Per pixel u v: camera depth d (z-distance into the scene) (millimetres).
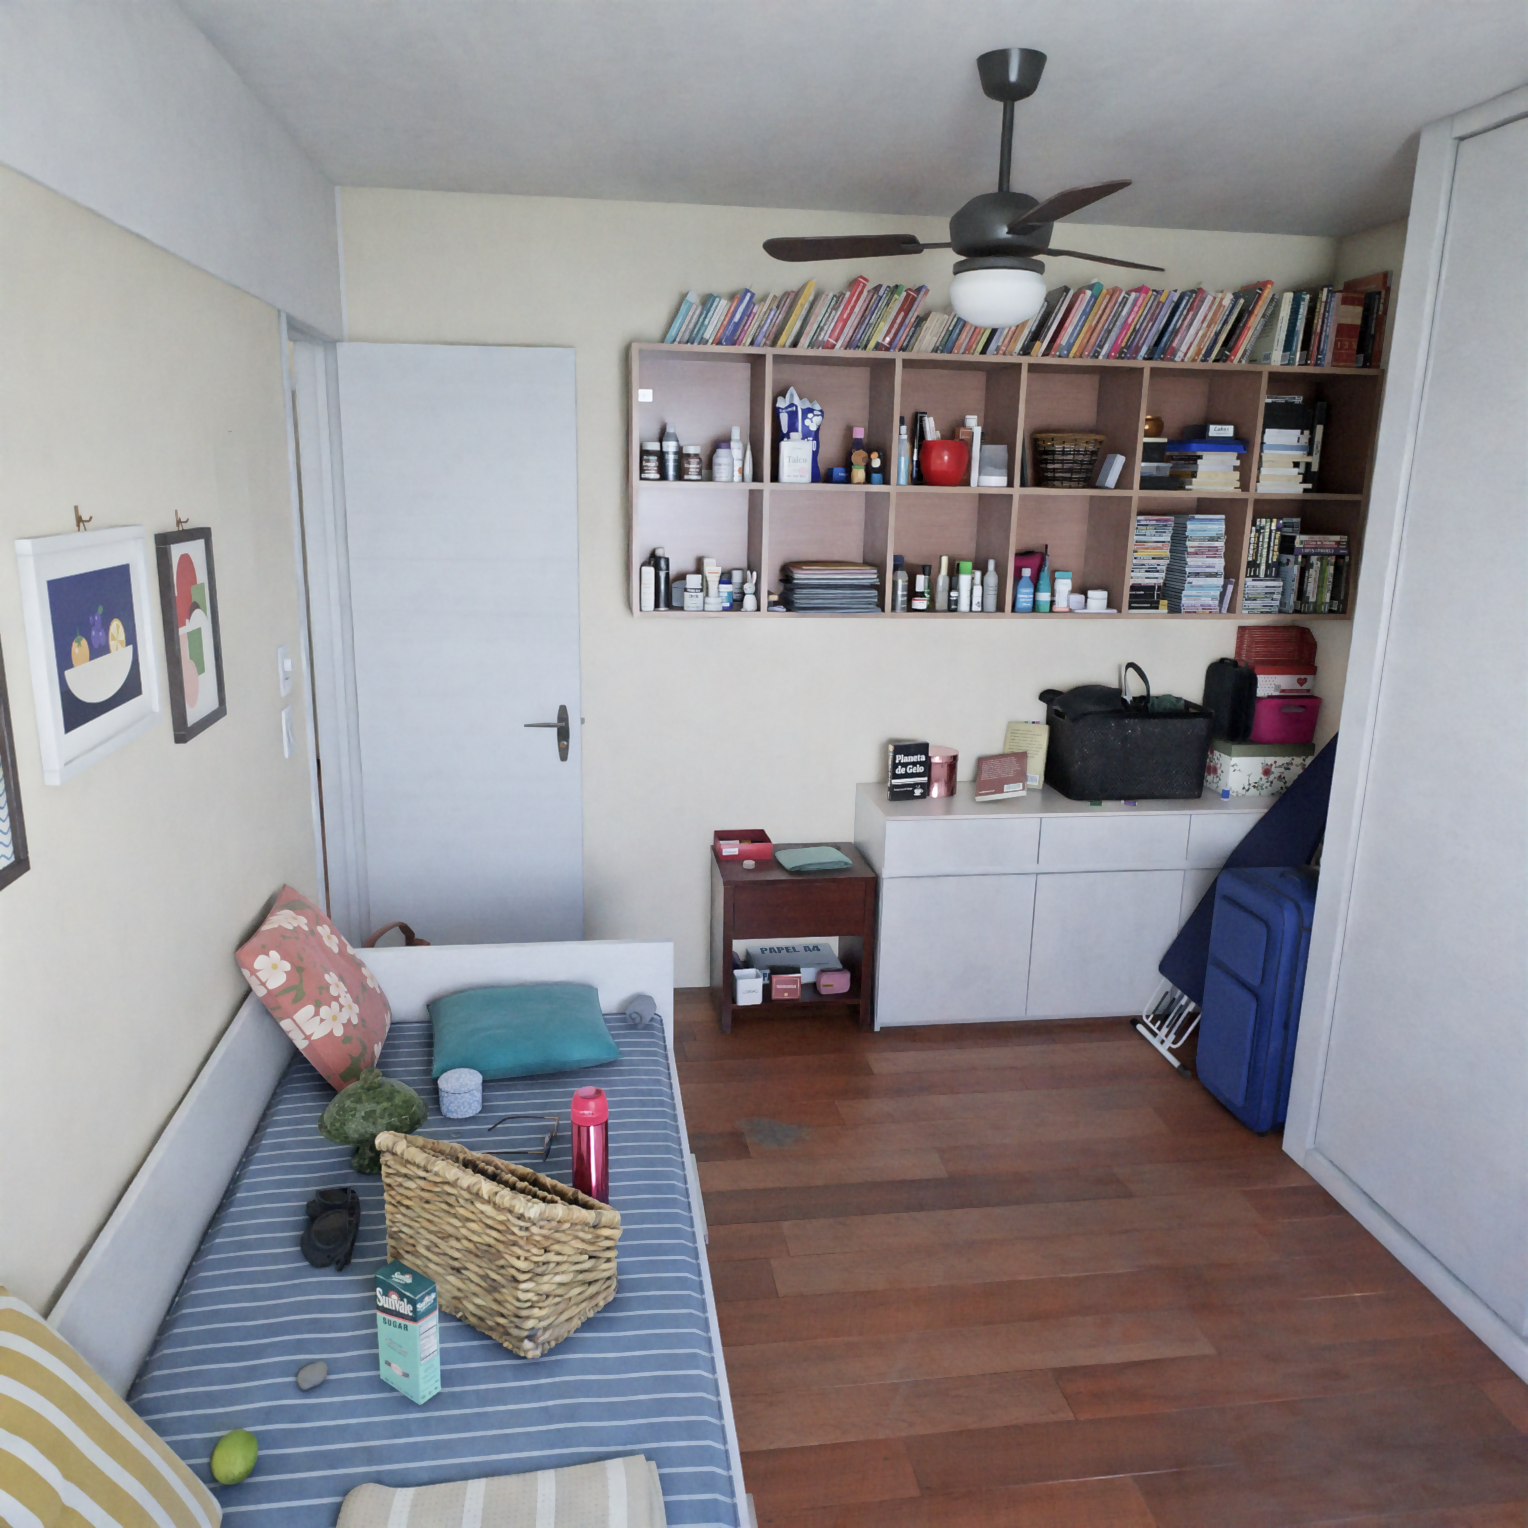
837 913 3919
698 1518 1539
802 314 3617
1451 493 2690
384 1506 1509
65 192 1675
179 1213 1991
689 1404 1727
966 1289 2743
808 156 3118
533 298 3704
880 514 3787
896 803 3963
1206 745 4050
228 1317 1880
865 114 2743
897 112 2722
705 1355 1835
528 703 3875
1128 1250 2893
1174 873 3997
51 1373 1340
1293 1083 3289
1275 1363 2532
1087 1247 2901
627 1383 1761
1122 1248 2900
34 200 1603
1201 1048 3593
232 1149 2293
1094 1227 2980
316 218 3301
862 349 3667
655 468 3569
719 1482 1601
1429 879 2778
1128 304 3654
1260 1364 2528
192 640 2192
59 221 1680
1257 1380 2483
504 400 3652
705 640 4029
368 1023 2603
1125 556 3830
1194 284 3977
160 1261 1900
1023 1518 2143
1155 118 2727
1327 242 4005
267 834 2739
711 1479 1601
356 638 3797
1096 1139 3376
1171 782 4066
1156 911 4021
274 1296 1928
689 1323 1893
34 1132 1564
